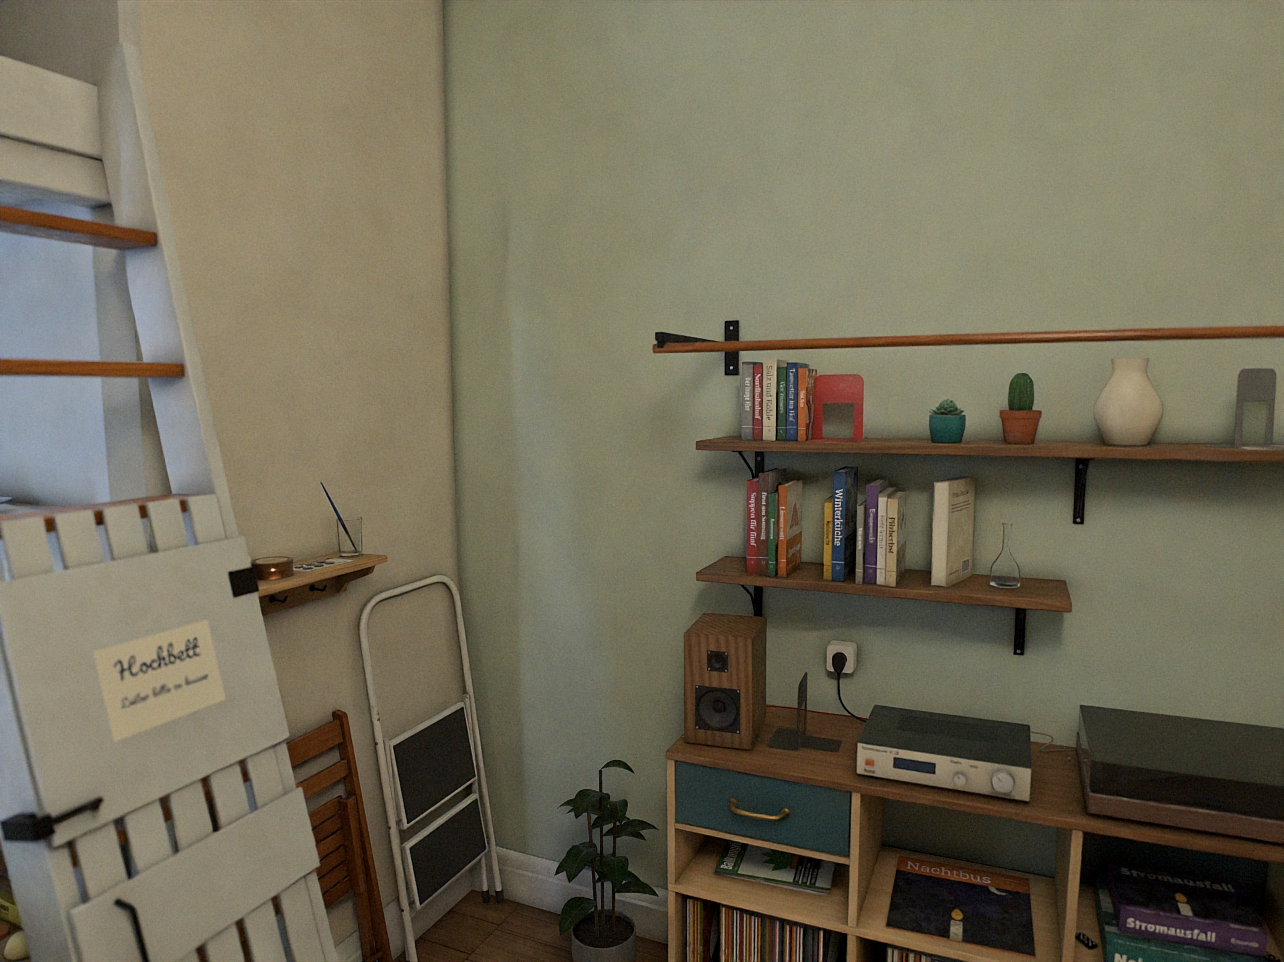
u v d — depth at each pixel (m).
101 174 1.643
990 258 2.011
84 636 1.287
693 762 1.976
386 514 2.431
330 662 2.245
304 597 2.133
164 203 1.586
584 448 2.521
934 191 2.047
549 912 2.719
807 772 1.881
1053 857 2.087
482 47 2.527
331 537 2.234
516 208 2.534
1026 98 1.942
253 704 1.537
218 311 1.887
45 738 1.208
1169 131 1.831
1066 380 1.970
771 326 2.250
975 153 2.000
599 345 2.466
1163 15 1.812
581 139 2.423
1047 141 1.934
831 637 2.268
